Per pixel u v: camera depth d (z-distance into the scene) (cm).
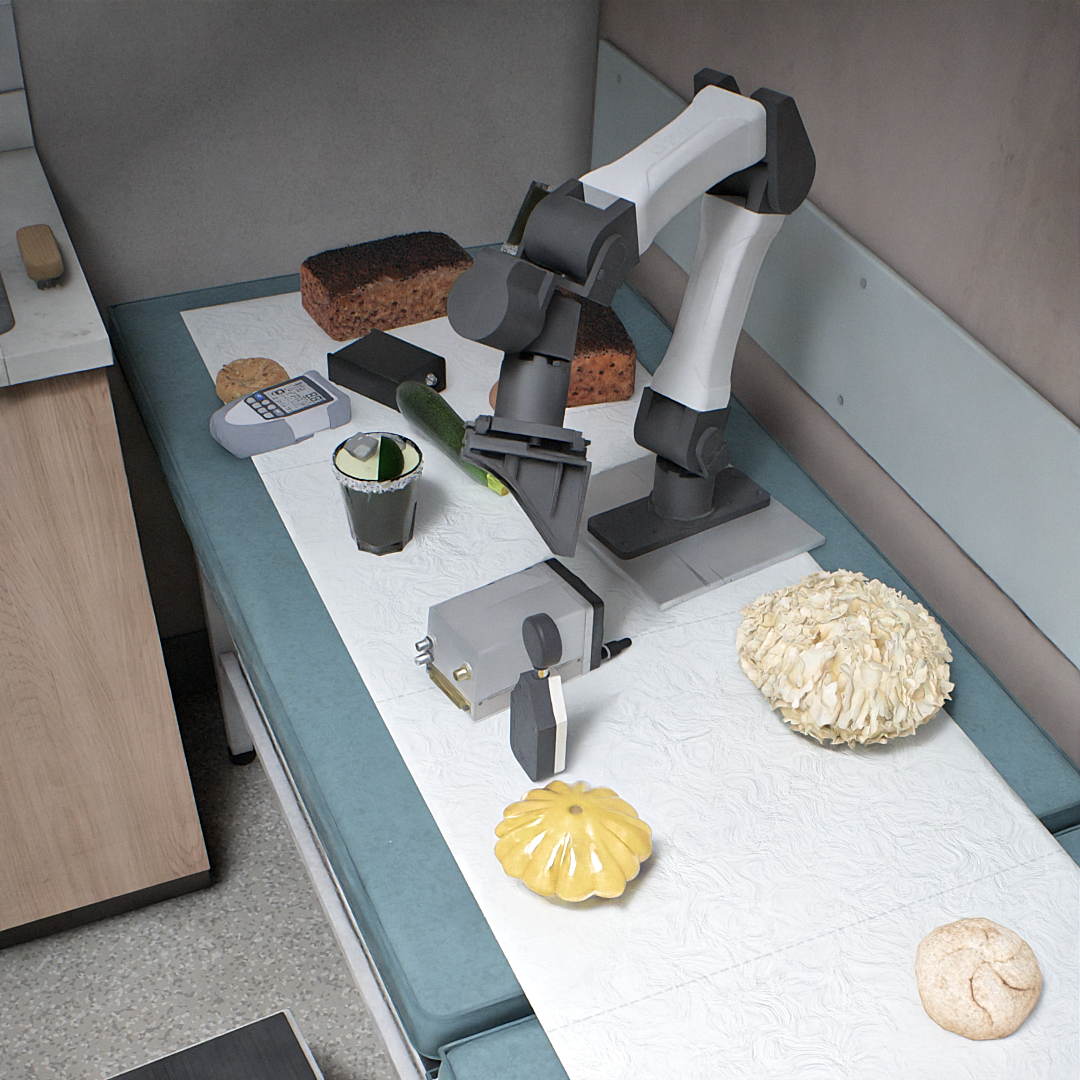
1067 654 134.1
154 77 159.6
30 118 155.9
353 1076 183.5
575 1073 105.6
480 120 183.4
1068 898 122.4
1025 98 117.5
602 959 112.8
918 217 135.6
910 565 155.2
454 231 193.6
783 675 126.1
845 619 128.4
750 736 131.4
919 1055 110.0
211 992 189.4
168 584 212.9
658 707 132.6
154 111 162.6
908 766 131.0
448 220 192.0
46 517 142.1
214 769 216.0
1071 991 115.8
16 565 144.3
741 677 136.6
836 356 153.5
